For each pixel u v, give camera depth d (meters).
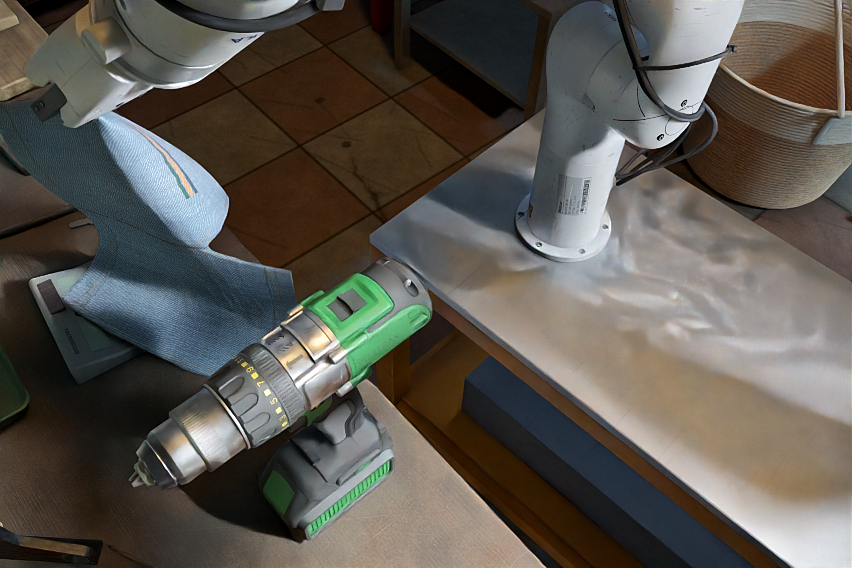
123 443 0.690
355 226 1.850
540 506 1.217
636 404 0.879
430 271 0.987
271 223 1.849
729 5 0.678
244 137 2.026
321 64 2.215
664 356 0.918
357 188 1.925
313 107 2.103
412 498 0.666
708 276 0.992
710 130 1.812
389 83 2.171
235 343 0.740
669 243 1.024
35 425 0.698
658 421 0.866
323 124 2.063
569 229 0.974
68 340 0.722
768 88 2.066
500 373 1.243
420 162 1.985
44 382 0.725
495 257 1.003
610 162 0.896
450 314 0.990
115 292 0.761
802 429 0.864
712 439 0.854
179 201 0.640
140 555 0.631
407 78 2.186
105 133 0.582
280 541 0.641
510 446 1.258
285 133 2.039
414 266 0.991
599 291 0.974
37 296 0.751
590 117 0.856
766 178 1.800
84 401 0.714
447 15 2.134
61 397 0.716
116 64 0.417
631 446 0.858
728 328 0.944
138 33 0.381
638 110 0.745
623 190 1.080
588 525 1.200
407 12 2.074
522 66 2.006
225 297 0.725
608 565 1.164
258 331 0.736
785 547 0.783
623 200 1.069
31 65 0.457
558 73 0.823
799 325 0.949
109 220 0.733
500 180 1.086
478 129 2.065
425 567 0.631
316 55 2.240
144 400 0.716
